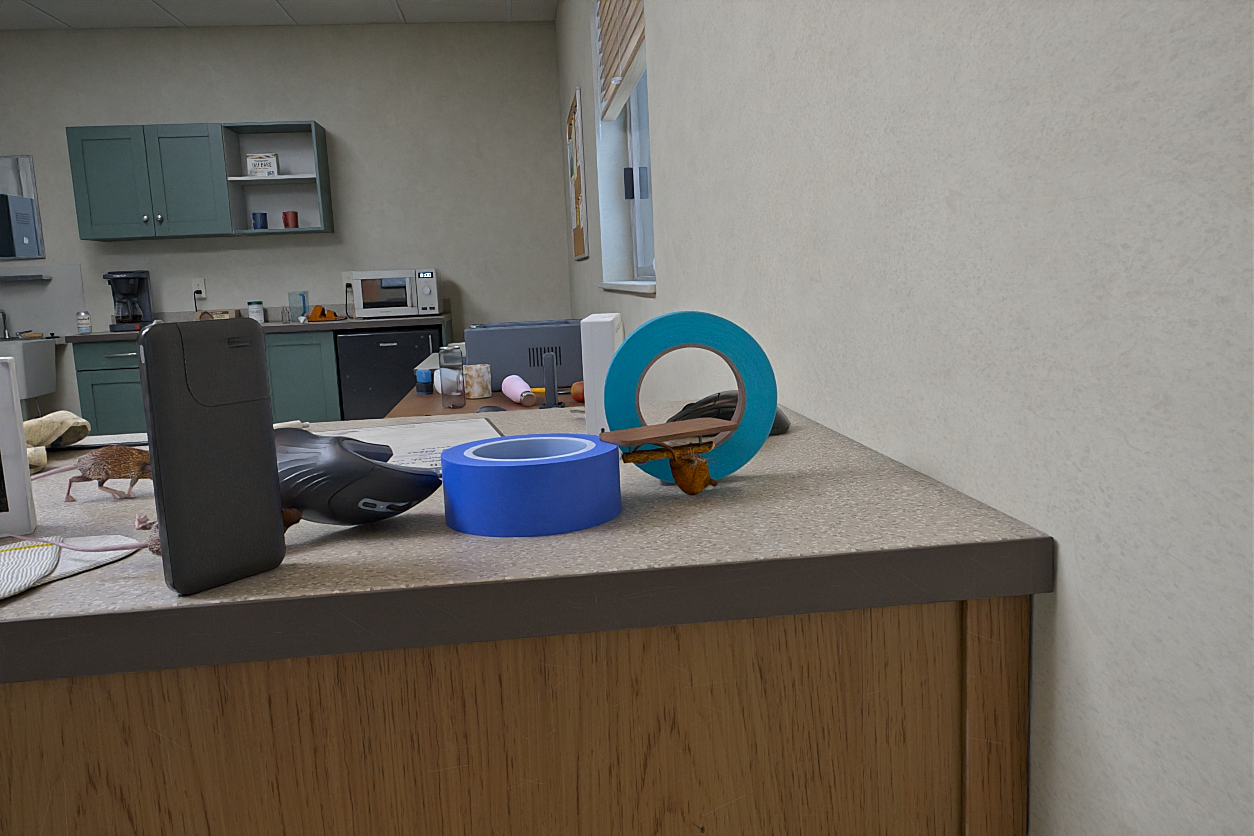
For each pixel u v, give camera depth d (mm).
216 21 5424
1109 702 509
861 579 538
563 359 3093
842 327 899
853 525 588
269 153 5650
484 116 5775
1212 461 420
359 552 578
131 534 648
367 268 5817
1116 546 494
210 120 5600
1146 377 462
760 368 710
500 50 5734
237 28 5548
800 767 585
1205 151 413
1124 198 470
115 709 531
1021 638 581
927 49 680
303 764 548
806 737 582
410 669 548
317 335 5275
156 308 5708
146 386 489
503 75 5755
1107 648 508
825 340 952
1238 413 403
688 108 1609
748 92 1198
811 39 937
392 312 5458
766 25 1096
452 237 5851
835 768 587
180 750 539
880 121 775
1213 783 433
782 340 1111
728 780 580
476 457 622
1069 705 548
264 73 5599
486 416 1132
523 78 5771
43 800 534
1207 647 431
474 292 5911
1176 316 438
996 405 612
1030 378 568
